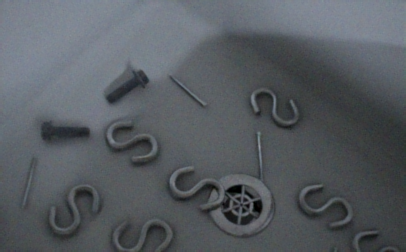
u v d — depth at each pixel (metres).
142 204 0.551
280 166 0.579
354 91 0.560
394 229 0.550
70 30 0.568
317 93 0.604
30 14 0.499
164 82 0.623
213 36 0.651
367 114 0.571
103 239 0.531
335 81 0.570
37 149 0.574
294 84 0.616
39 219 0.537
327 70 0.566
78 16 0.565
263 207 0.555
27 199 0.546
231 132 0.596
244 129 0.598
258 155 0.584
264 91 0.615
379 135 0.580
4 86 0.530
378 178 0.577
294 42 0.571
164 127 0.595
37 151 0.572
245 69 0.635
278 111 0.611
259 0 0.560
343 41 0.518
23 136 0.578
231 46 0.644
